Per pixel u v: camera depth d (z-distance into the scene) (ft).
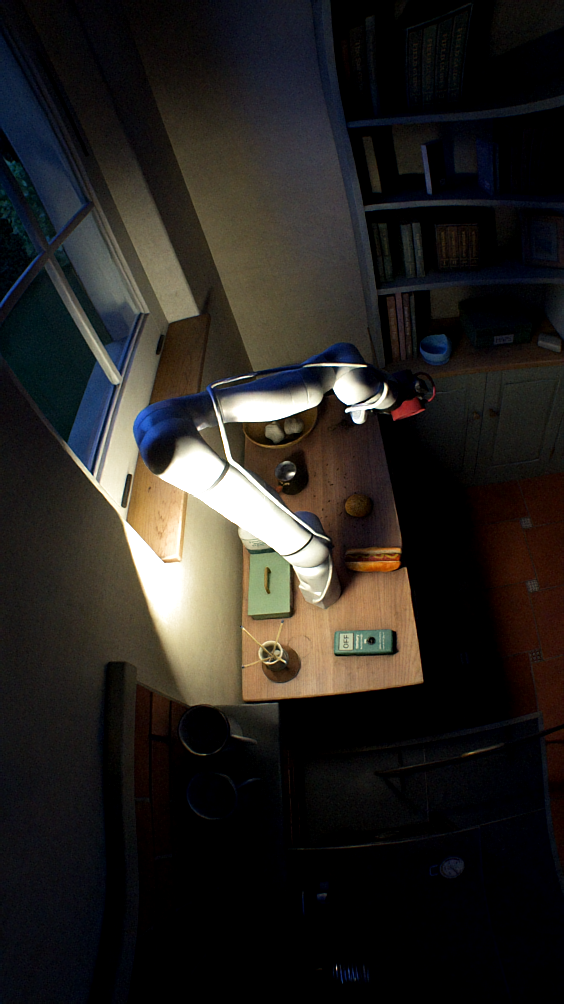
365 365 2.431
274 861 2.000
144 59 3.006
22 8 2.066
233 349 5.565
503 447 6.416
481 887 2.399
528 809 4.378
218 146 3.853
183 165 4.012
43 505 1.757
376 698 4.107
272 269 5.288
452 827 3.430
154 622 2.585
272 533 2.861
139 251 3.694
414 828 3.736
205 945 1.847
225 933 2.128
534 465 6.766
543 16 2.859
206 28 2.874
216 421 2.409
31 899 1.054
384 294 4.643
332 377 2.455
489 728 5.211
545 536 6.491
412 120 2.950
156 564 2.749
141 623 2.431
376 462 4.731
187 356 3.974
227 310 5.519
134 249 3.643
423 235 4.782
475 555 6.622
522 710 5.224
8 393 1.575
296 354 6.411
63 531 1.876
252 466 5.047
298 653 3.833
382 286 4.623
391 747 5.404
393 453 6.474
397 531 4.259
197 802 2.147
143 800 1.870
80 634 1.857
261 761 2.377
